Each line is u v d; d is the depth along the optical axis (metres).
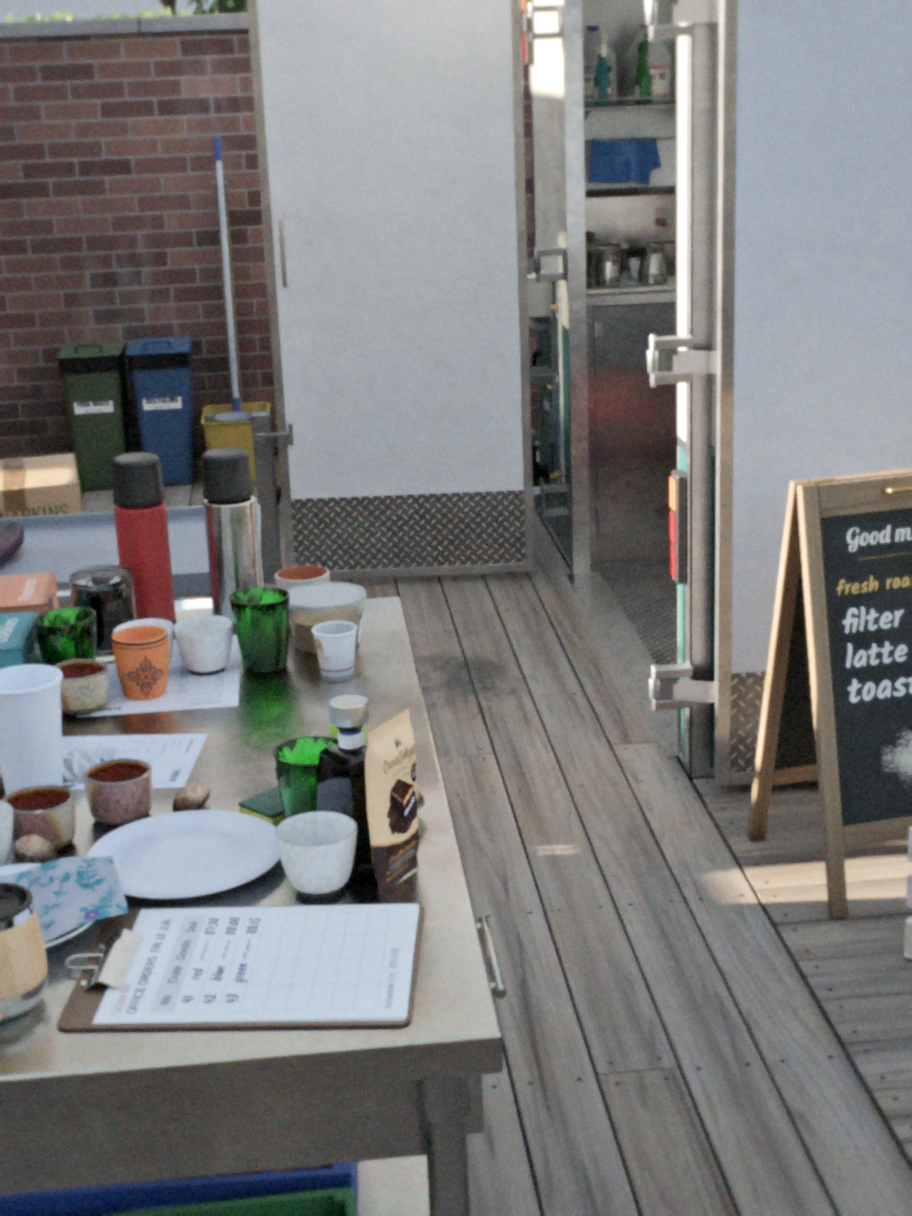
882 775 3.523
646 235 6.179
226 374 7.549
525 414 5.635
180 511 3.325
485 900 3.657
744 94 3.636
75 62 7.117
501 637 5.251
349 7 5.260
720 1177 2.748
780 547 3.931
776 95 3.639
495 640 5.227
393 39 5.289
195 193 7.314
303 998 1.613
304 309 5.528
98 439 7.128
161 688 2.382
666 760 4.321
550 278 5.579
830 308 3.774
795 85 3.634
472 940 1.713
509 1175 2.773
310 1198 2.074
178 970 1.670
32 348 7.437
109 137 7.215
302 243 5.467
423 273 5.498
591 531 5.889
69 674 2.373
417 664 5.053
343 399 5.615
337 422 5.637
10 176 7.223
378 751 1.766
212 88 7.198
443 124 5.364
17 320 7.397
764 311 3.772
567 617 5.407
